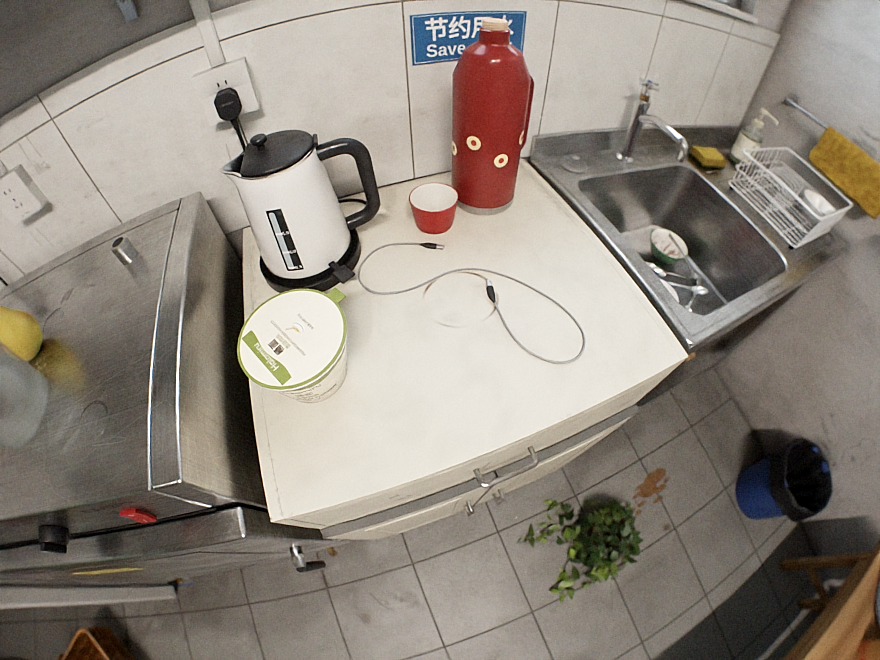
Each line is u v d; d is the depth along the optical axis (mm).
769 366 1050
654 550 981
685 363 1202
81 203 464
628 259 593
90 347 356
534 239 623
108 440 290
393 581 990
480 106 480
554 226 642
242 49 413
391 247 619
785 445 868
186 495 302
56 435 287
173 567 478
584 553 957
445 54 530
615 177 765
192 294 423
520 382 474
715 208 762
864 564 511
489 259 597
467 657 842
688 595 869
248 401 516
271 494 396
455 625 904
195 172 538
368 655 848
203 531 350
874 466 626
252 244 642
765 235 645
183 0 321
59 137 363
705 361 1201
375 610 935
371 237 635
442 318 534
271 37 416
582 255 600
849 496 711
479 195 619
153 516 318
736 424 1202
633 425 1247
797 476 894
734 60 658
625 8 513
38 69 277
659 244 904
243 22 381
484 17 488
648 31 564
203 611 889
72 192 440
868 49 400
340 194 704
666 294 550
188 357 368
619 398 497
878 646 334
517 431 437
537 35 539
